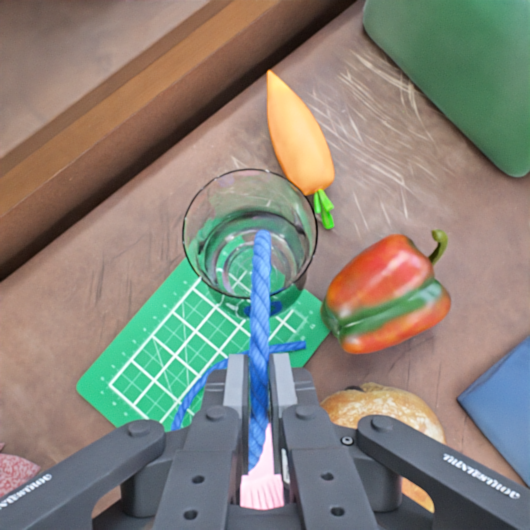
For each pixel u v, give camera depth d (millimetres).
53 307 395
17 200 367
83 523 95
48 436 374
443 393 374
